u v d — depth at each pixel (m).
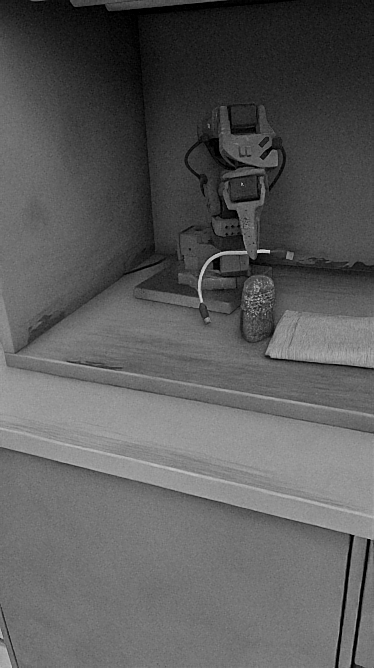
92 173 0.772
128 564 0.599
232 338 0.675
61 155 0.700
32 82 0.632
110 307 0.782
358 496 0.449
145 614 0.626
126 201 0.873
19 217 0.640
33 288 0.681
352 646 0.520
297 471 0.480
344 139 0.794
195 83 0.840
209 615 0.582
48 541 0.638
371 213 0.823
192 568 0.560
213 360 0.627
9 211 0.623
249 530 0.507
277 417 0.554
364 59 0.742
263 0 0.688
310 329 0.652
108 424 0.557
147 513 0.551
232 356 0.633
